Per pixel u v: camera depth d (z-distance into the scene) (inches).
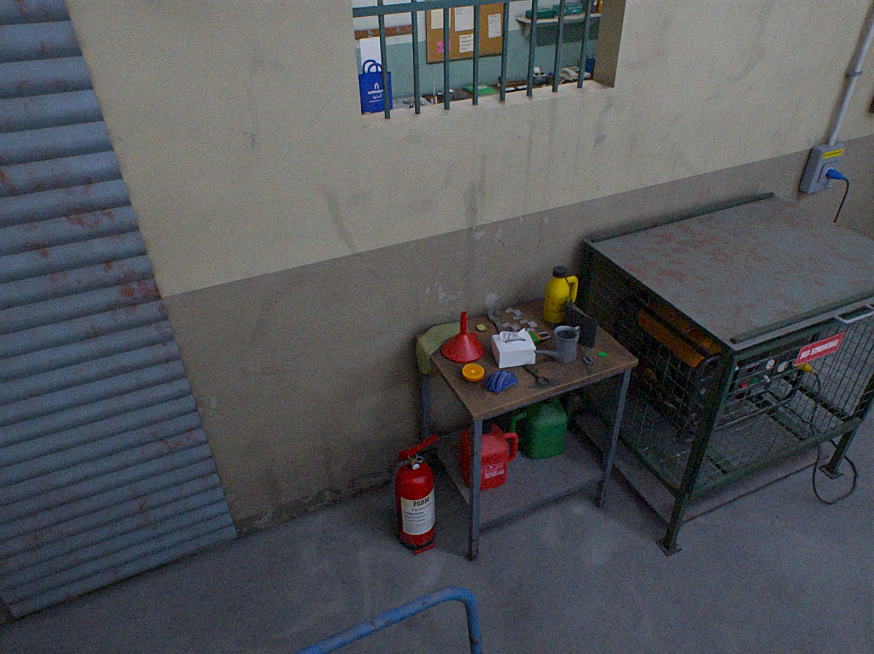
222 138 68.48
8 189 62.22
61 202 64.76
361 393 96.04
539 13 184.35
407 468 92.22
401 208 82.23
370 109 175.12
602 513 104.36
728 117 98.23
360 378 94.40
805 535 100.70
